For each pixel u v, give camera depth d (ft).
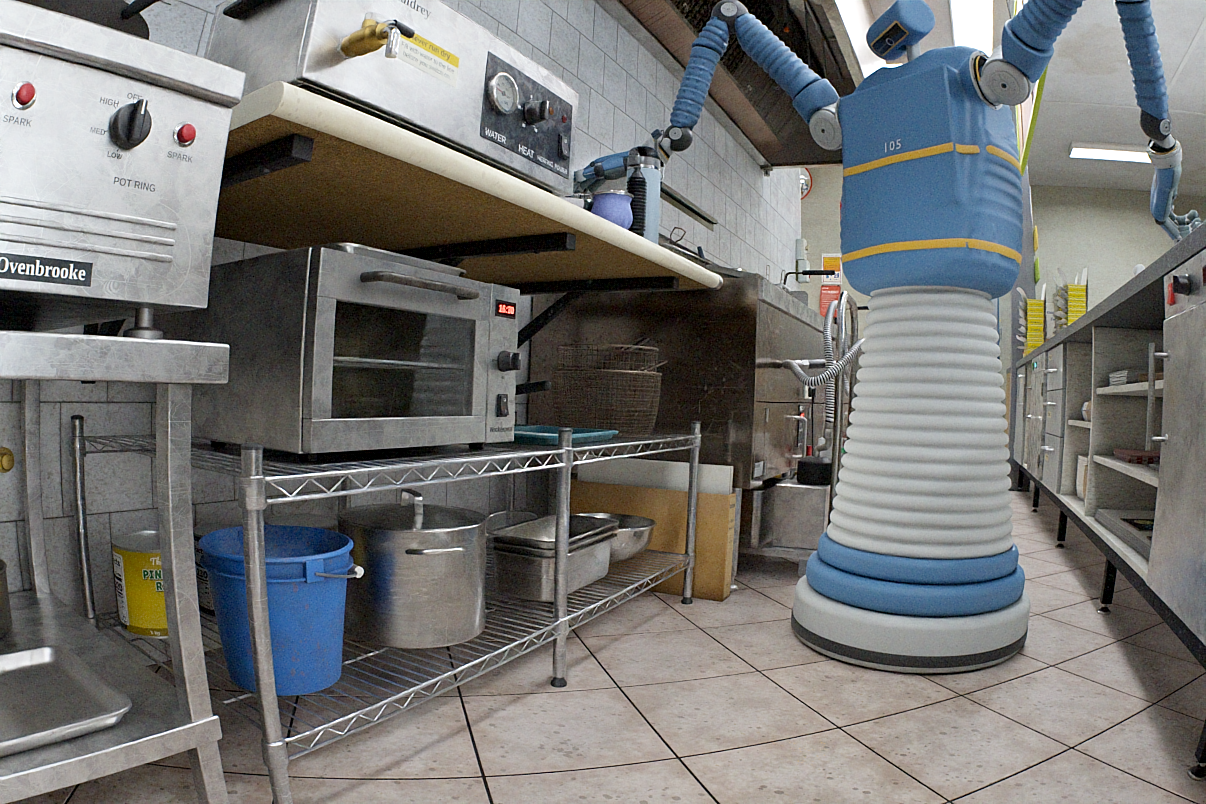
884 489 4.851
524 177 3.759
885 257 4.964
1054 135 17.945
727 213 13.448
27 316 2.158
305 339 2.778
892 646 4.464
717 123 12.872
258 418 2.909
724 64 11.570
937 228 4.670
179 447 2.057
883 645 4.498
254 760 2.907
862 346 5.368
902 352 4.913
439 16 2.940
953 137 4.547
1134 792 2.435
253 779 2.730
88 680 2.037
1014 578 4.619
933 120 4.683
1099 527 5.650
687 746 3.539
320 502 5.165
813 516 7.122
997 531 4.630
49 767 1.472
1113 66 12.817
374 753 3.209
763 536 7.401
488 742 3.484
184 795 2.438
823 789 3.013
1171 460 3.312
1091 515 6.279
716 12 6.015
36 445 2.918
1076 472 7.917
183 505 2.070
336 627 3.004
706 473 6.540
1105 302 5.310
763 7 11.128
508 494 7.142
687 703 4.119
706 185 12.375
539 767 3.251
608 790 3.054
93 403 3.438
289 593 2.763
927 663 4.351
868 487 4.976
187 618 2.062
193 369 1.988
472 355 3.707
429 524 3.702
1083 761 2.872
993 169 4.481
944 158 4.627
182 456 2.068
